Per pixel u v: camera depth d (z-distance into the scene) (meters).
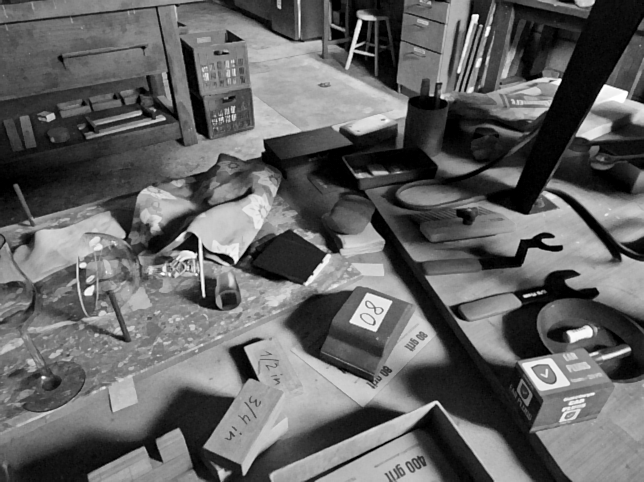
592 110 1.013
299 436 0.448
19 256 0.634
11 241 0.681
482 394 0.485
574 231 0.676
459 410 0.470
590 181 0.787
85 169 2.732
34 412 0.464
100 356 0.518
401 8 4.228
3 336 0.540
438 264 0.608
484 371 0.498
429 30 3.194
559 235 0.668
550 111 0.649
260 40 4.893
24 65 2.321
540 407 0.406
